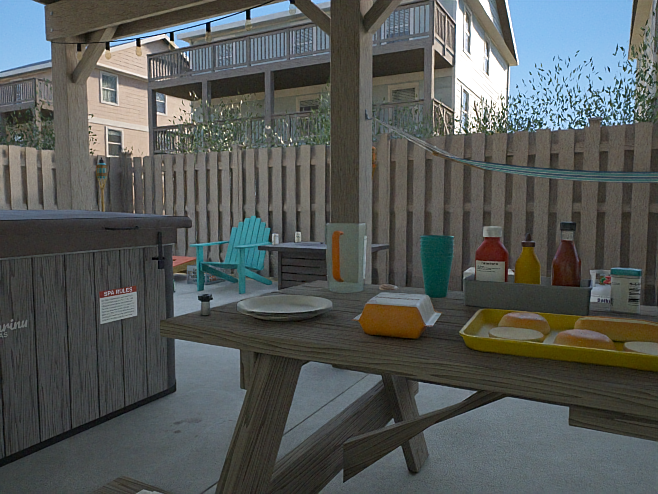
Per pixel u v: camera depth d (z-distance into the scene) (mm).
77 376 2243
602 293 4258
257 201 7067
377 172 6189
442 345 943
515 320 1015
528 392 784
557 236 5233
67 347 2196
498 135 5439
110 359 2392
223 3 3731
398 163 5993
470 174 5663
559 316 1068
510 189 5474
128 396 2492
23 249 1977
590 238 5085
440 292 1433
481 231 5593
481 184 5558
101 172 4729
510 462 2015
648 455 2071
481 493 1798
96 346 2330
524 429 2313
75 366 2232
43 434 2114
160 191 7854
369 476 1912
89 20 4075
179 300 5507
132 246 2436
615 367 814
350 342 965
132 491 1015
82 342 2258
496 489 1823
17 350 2006
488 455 2072
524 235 5384
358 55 3040
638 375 775
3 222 1923
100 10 4007
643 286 4903
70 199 4405
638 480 1882
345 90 3096
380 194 6121
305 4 3250
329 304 1202
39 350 2085
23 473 1935
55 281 2136
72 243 2159
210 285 6554
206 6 3808
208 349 3615
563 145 5148
